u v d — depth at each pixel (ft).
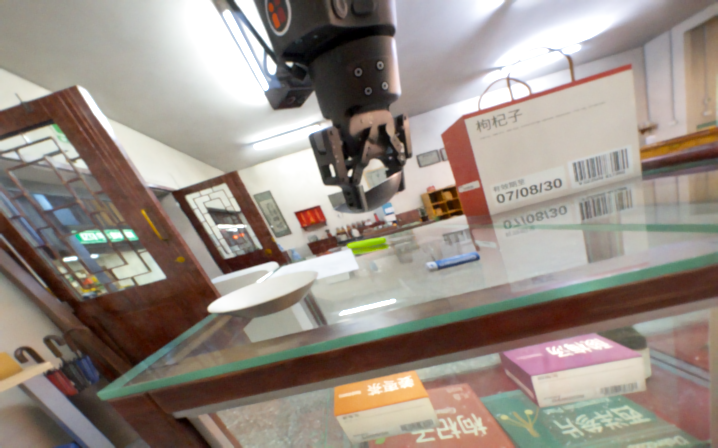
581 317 0.390
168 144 10.486
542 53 11.541
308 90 0.801
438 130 15.260
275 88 0.769
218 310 0.638
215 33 5.932
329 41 0.544
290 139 13.497
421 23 7.472
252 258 9.886
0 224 4.003
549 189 1.406
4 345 3.657
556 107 1.281
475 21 8.048
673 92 13.491
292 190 16.499
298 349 0.417
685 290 0.373
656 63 13.617
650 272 0.365
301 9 0.456
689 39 12.402
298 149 15.387
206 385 0.444
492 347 0.421
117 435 3.887
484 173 1.385
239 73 7.473
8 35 4.773
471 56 10.106
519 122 1.305
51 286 4.327
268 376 0.435
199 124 9.621
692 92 13.088
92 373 3.910
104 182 3.846
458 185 1.646
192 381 0.443
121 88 6.812
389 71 0.589
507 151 1.349
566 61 13.200
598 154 1.346
